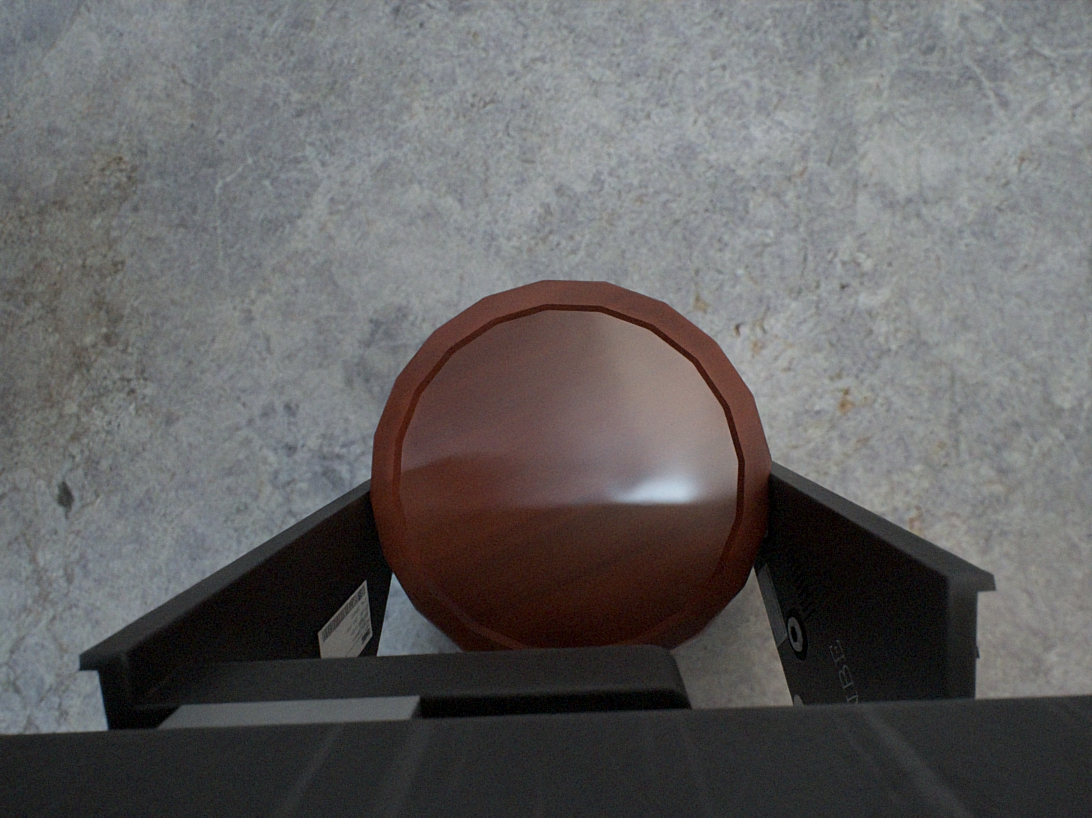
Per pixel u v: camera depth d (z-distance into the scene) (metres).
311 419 0.141
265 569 0.072
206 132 0.147
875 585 0.066
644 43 0.136
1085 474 0.123
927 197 0.128
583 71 0.137
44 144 0.151
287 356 0.142
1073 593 0.122
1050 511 0.123
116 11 0.151
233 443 0.142
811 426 0.129
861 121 0.131
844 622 0.074
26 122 0.152
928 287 0.128
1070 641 0.122
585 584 0.103
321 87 0.144
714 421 0.102
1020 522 0.124
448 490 0.106
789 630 0.094
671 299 0.133
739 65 0.134
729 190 0.133
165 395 0.145
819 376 0.129
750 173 0.133
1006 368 0.125
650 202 0.135
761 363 0.130
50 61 0.152
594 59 0.137
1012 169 0.127
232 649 0.064
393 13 0.143
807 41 0.132
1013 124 0.127
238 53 0.147
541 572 0.104
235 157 0.145
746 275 0.132
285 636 0.075
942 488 0.126
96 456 0.146
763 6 0.134
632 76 0.136
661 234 0.134
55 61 0.152
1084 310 0.124
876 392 0.128
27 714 0.145
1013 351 0.125
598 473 0.104
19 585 0.146
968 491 0.125
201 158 0.146
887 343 0.128
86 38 0.151
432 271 0.139
